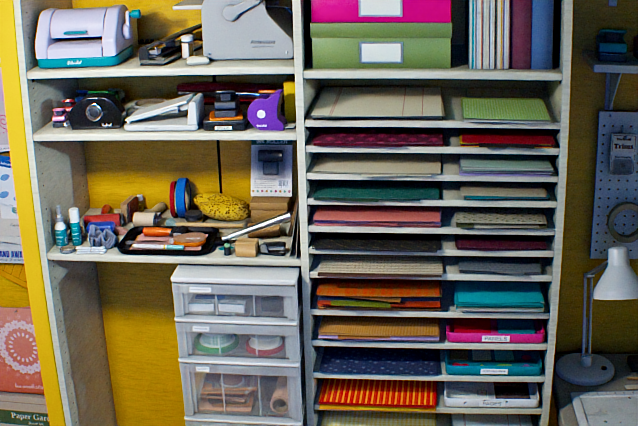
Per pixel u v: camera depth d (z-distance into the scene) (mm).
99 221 2627
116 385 3025
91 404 2833
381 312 2442
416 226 2358
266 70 2270
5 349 3031
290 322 2404
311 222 2409
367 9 2224
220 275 2404
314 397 2570
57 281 2571
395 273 2386
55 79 2531
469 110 2319
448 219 2403
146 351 2970
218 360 2467
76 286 2717
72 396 2675
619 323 2765
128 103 2664
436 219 2340
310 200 2365
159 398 3022
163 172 2768
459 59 2354
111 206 2822
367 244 2403
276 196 2695
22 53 2317
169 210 2789
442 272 2374
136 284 2897
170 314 2917
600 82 2542
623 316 2756
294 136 2316
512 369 2456
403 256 2485
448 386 2610
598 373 2631
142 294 2906
